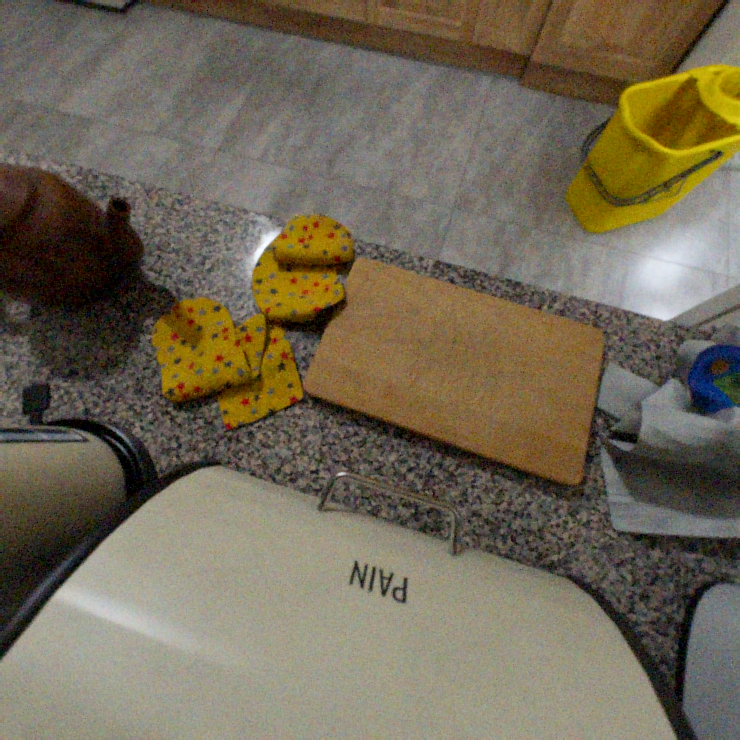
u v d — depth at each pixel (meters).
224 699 0.170
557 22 1.462
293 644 0.191
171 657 0.178
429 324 0.380
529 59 1.835
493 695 0.188
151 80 1.815
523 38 1.575
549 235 1.501
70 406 0.377
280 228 0.444
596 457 0.355
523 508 0.341
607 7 1.377
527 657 0.209
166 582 0.204
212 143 1.680
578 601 0.267
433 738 0.170
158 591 0.200
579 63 1.565
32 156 0.485
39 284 0.335
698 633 0.289
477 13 1.562
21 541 0.229
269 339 0.394
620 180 1.256
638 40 1.437
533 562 0.327
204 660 0.179
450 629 0.214
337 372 0.364
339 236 0.412
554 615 0.242
